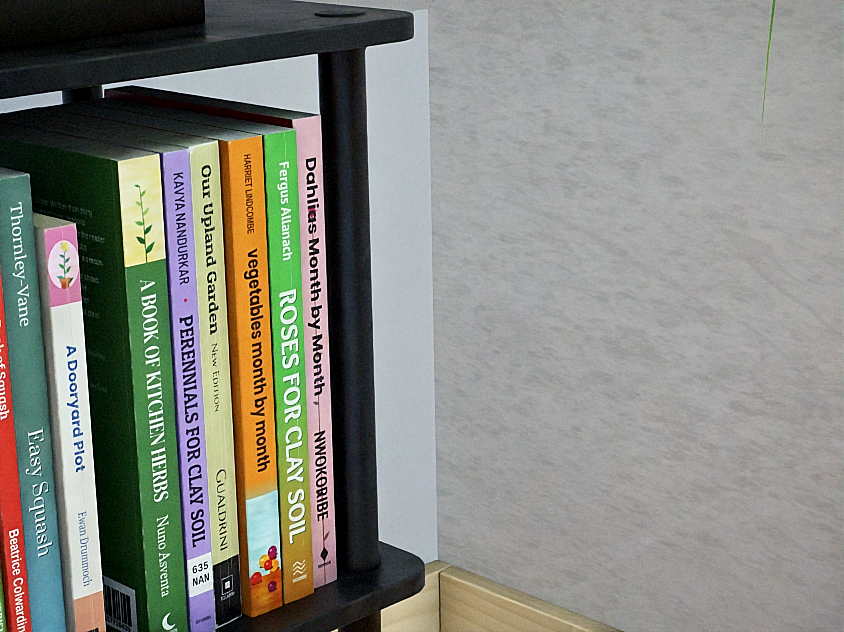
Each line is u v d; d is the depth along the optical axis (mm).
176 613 867
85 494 818
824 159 1156
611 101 1272
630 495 1336
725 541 1280
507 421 1413
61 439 804
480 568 1471
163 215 822
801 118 1162
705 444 1275
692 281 1253
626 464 1333
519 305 1378
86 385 807
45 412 800
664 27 1225
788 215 1185
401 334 1427
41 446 801
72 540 818
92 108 937
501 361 1404
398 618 1458
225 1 954
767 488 1244
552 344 1361
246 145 844
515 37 1324
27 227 775
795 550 1238
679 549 1313
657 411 1301
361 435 935
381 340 1413
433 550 1501
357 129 893
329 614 909
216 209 846
